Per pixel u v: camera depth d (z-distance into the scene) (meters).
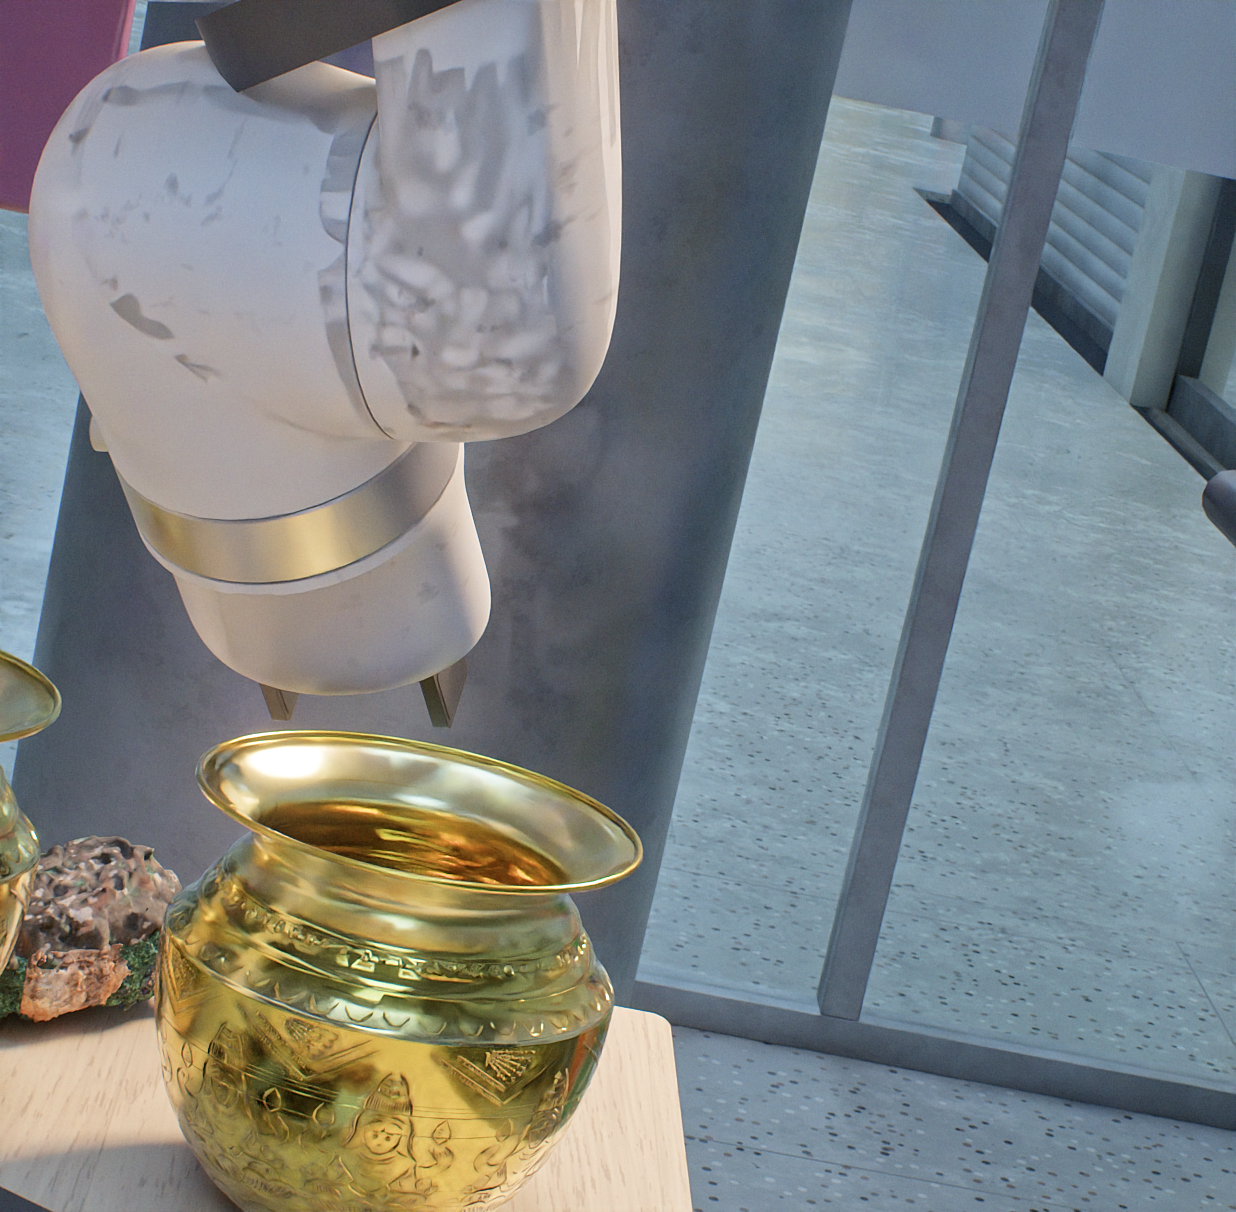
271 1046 0.732
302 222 0.672
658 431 2.600
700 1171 3.351
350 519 0.727
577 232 0.675
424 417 0.686
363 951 0.734
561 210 0.669
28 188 0.861
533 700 2.609
